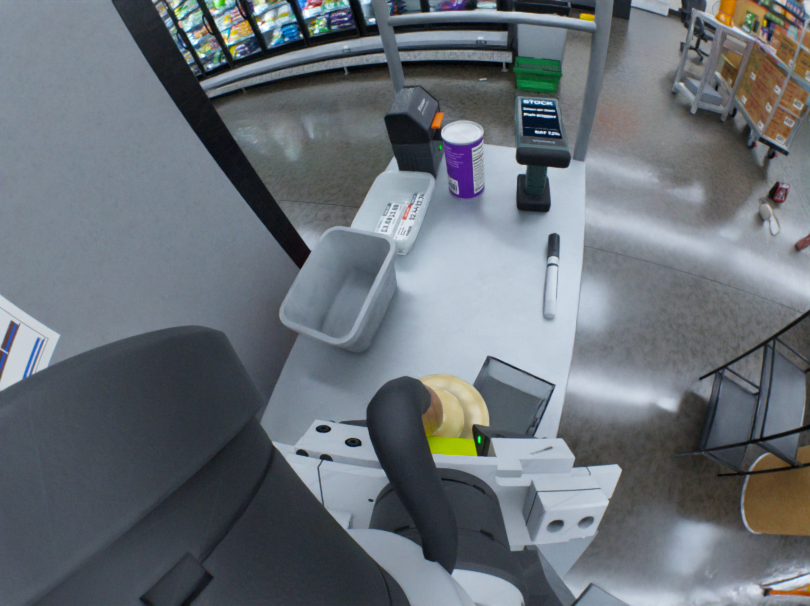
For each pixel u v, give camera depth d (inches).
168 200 12.88
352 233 16.94
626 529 36.19
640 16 147.75
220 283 17.64
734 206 59.01
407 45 108.91
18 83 3.39
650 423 43.41
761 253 51.22
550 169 21.52
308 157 94.77
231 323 19.13
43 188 6.38
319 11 103.13
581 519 4.09
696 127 75.98
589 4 145.88
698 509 33.54
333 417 15.87
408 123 18.43
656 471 39.35
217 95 159.22
